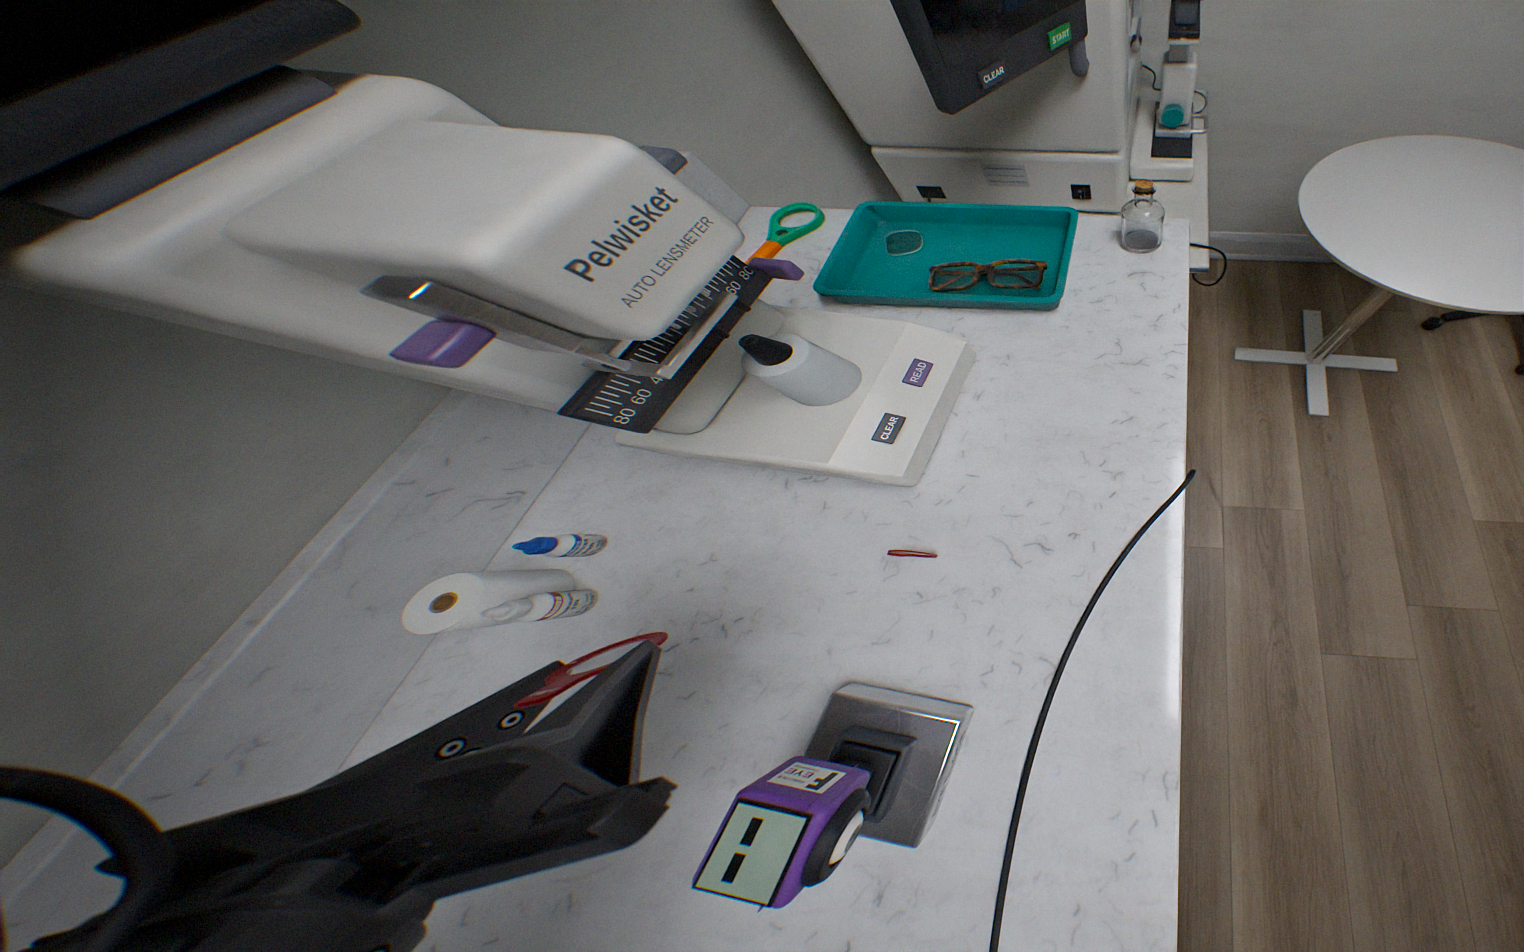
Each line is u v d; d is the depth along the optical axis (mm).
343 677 311
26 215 152
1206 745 1003
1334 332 1294
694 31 530
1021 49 476
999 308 503
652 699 332
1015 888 283
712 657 345
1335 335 1297
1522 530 1228
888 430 371
